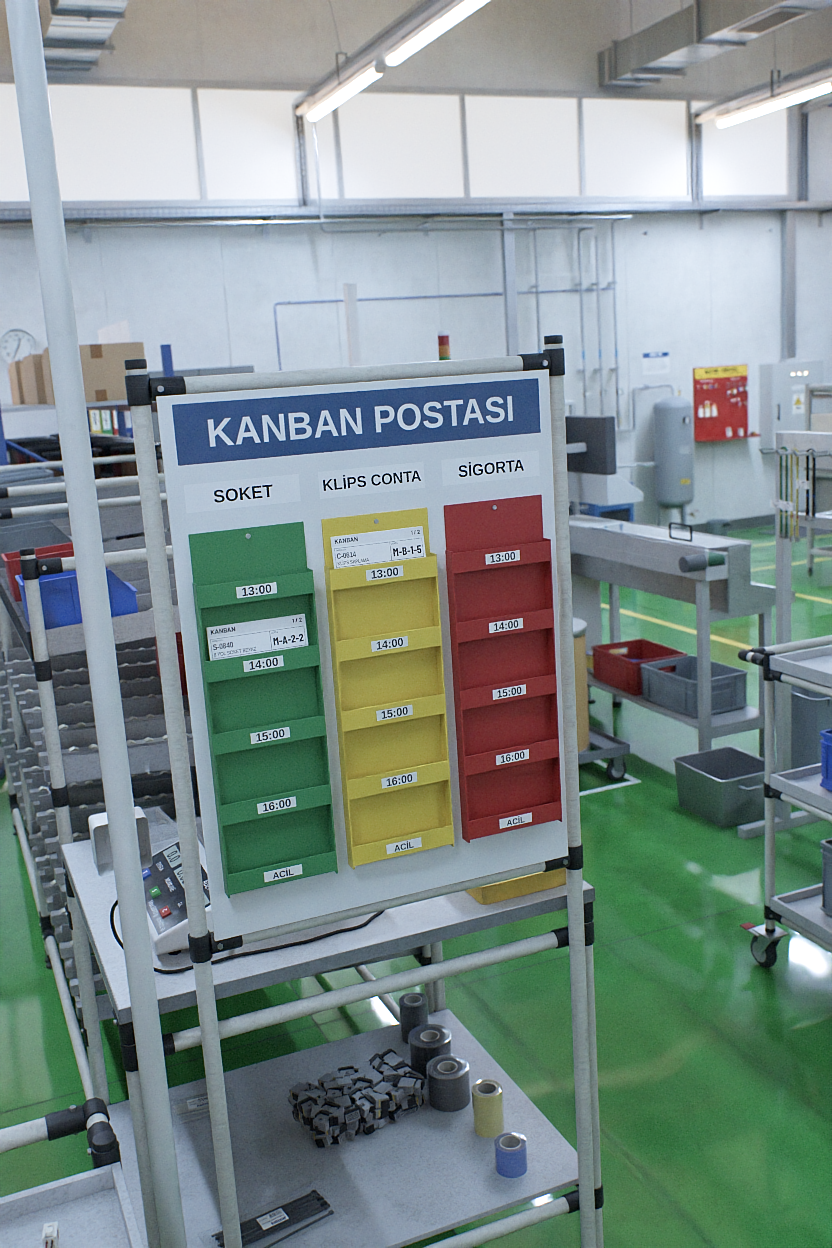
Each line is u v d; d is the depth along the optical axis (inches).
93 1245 54.26
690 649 291.98
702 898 158.67
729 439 460.61
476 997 137.58
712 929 149.99
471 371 71.56
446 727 73.66
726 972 139.41
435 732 74.36
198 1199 89.04
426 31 283.61
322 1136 93.64
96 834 70.39
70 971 111.76
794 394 468.41
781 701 175.39
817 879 162.02
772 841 135.35
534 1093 118.78
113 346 197.09
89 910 84.77
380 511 70.57
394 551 70.96
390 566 70.39
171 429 65.01
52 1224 53.82
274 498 67.90
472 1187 88.35
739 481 475.38
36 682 128.53
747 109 408.42
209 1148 94.90
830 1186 102.90
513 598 74.91
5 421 364.96
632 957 144.34
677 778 190.53
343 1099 95.84
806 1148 107.96
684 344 454.71
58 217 60.71
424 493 71.47
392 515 70.78
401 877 75.29
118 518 148.11
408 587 71.97
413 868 75.52
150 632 99.79
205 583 67.06
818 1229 97.99
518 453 73.45
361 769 72.80
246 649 68.37
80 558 64.06
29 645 96.42
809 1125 111.11
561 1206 86.96
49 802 123.16
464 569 72.31
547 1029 130.01
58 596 97.73
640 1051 124.73
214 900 70.62
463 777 74.94
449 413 71.22
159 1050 70.56
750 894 158.90
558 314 431.85
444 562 72.76
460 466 72.08
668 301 448.80
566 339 434.81
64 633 97.06
